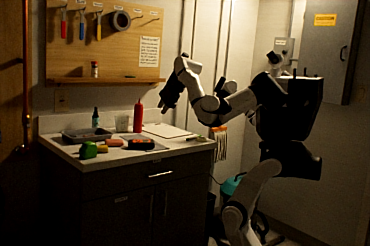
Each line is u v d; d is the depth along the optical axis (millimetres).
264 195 2949
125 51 2113
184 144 1904
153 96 2336
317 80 1521
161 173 1768
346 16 2235
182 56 1584
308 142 2616
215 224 2920
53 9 1789
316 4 2378
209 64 2623
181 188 1936
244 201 1806
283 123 1600
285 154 1662
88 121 2038
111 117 2135
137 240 1797
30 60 1759
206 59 2592
